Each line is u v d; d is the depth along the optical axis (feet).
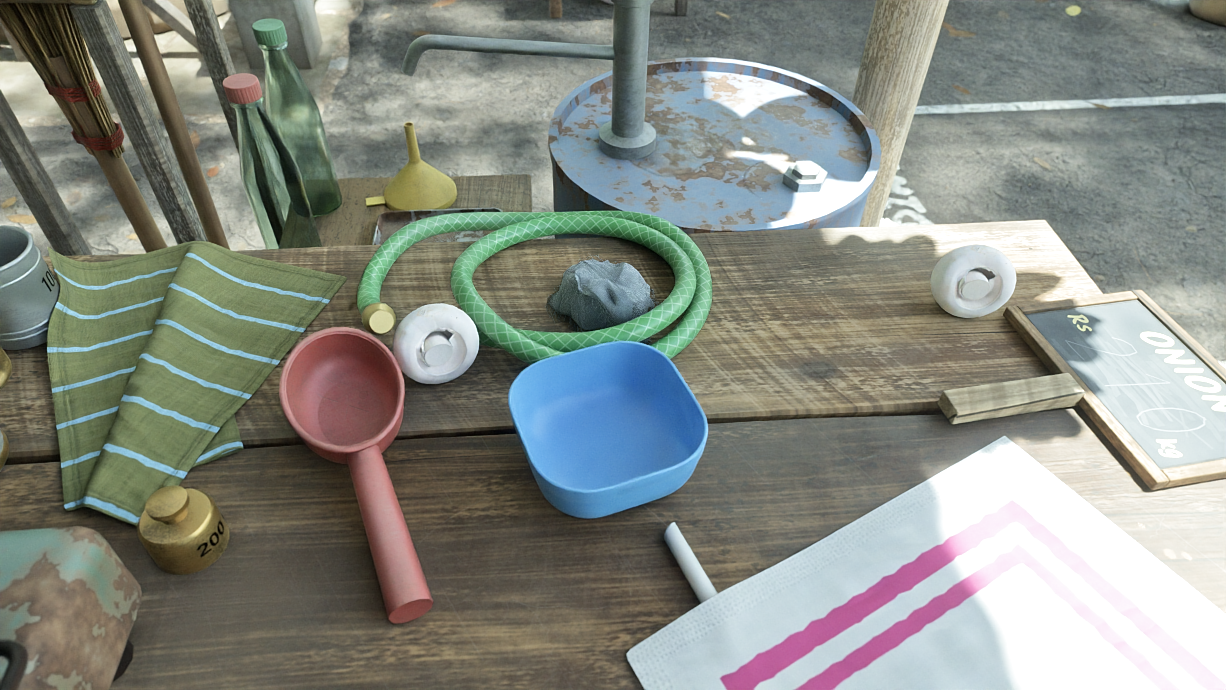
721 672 1.275
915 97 3.403
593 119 2.972
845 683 1.275
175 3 8.791
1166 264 6.380
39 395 1.676
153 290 1.903
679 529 1.473
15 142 2.650
